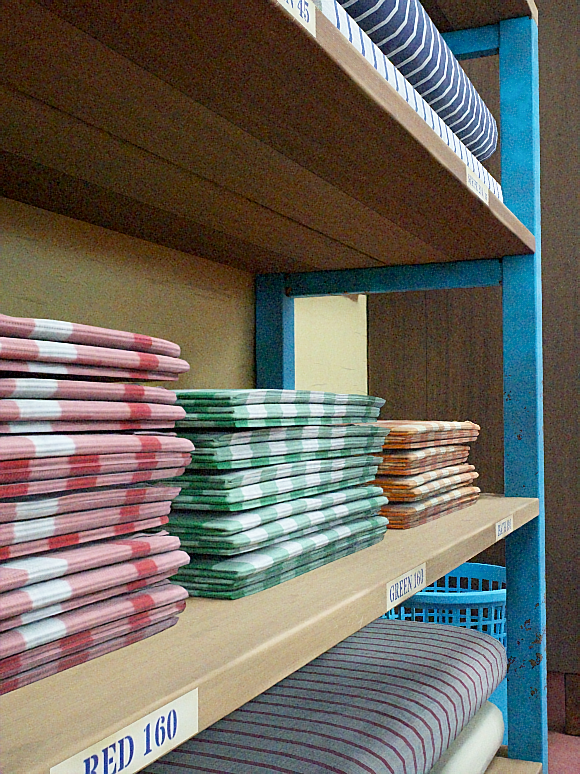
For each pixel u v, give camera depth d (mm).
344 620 484
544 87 1531
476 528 790
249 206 822
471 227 921
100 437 377
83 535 381
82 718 302
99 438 375
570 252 1509
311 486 596
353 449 666
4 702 319
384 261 1124
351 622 494
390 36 718
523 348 1083
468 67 1582
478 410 1564
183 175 714
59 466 353
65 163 678
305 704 799
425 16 768
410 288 1148
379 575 564
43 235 837
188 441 441
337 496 625
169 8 420
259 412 511
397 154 660
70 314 871
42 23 435
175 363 433
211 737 718
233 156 662
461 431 945
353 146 639
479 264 1114
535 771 1037
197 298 1093
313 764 669
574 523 1498
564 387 1509
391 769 703
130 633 401
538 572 1071
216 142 628
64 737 284
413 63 775
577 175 1507
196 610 467
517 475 1083
